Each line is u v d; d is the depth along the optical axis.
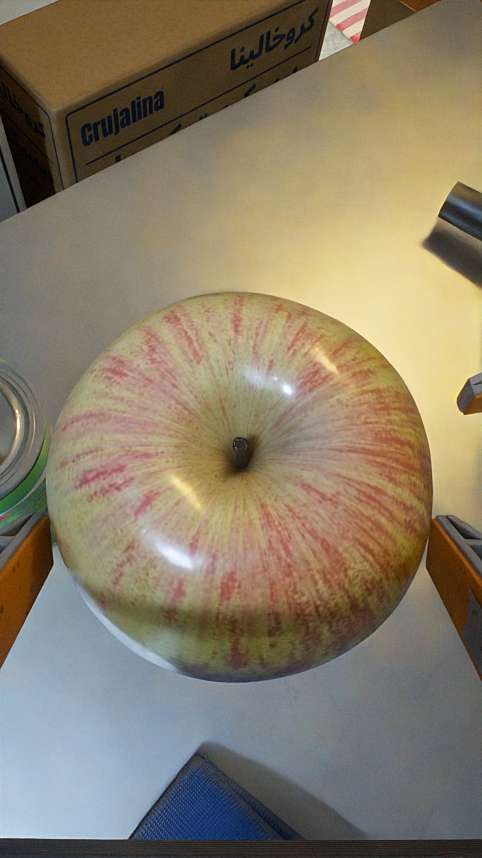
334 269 0.446
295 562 0.101
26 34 0.513
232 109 0.493
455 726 0.341
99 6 0.536
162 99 0.557
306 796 0.320
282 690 0.338
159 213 0.447
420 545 0.116
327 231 0.458
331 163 0.484
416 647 0.354
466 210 0.439
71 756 0.314
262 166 0.475
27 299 0.409
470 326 0.442
